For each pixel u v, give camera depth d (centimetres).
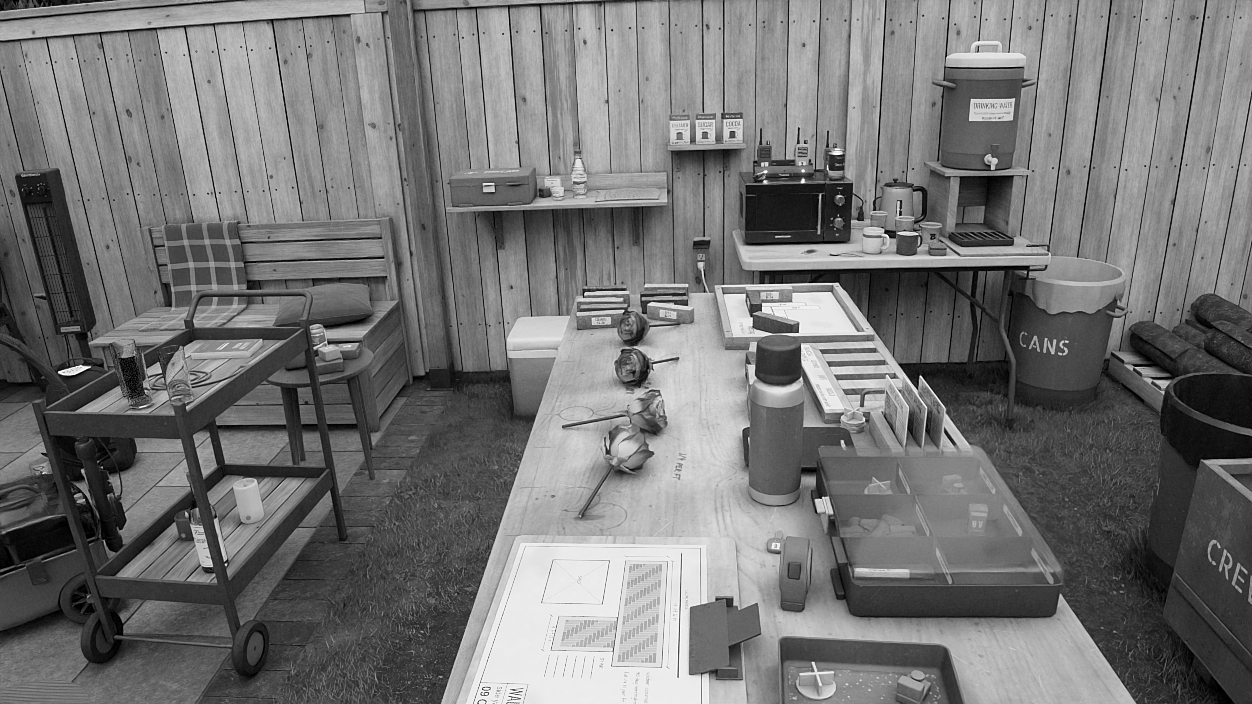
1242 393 247.2
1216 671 196.1
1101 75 361.7
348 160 388.7
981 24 355.9
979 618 107.9
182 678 224.5
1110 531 274.1
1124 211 381.1
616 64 368.9
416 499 312.6
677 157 381.4
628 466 145.8
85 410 215.3
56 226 365.5
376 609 251.1
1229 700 200.7
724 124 364.8
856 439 157.8
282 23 368.0
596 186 386.1
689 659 101.7
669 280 402.5
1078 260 379.4
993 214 363.3
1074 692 94.6
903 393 155.5
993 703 93.8
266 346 258.3
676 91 371.7
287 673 225.8
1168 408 234.0
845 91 368.6
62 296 376.3
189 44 372.6
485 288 407.9
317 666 227.8
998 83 326.8
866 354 192.5
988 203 368.7
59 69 378.7
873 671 99.2
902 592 107.2
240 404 368.5
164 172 394.1
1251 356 323.7
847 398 169.9
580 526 133.0
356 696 216.6
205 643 226.0
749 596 114.6
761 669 101.0
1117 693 93.9
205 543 225.8
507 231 397.4
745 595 114.8
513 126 380.1
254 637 224.6
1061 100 365.3
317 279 409.8
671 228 393.6
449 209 357.4
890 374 181.9
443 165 387.8
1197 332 380.5
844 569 113.4
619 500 140.1
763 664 101.8
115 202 400.2
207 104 381.9
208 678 224.4
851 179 380.2
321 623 245.4
